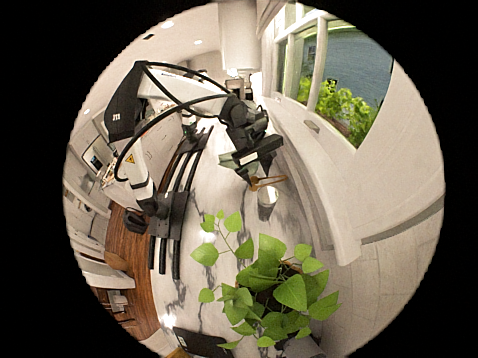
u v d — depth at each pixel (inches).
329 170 8.22
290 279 4.53
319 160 8.90
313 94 8.80
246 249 5.99
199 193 15.89
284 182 16.66
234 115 7.98
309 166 8.63
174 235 11.17
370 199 3.92
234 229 7.66
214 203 14.94
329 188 7.20
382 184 3.01
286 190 15.86
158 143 54.93
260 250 5.90
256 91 36.49
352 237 4.98
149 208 8.63
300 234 12.27
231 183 16.77
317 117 9.78
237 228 7.69
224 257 10.99
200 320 5.50
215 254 6.20
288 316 3.61
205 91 5.39
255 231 12.77
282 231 12.64
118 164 2.22
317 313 2.56
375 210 3.48
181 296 7.27
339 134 7.54
